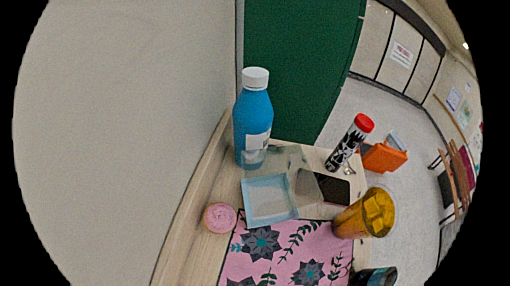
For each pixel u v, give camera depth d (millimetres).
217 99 294
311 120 430
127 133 95
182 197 205
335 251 181
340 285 119
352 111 2104
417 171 1130
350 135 238
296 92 377
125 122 92
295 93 380
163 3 87
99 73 57
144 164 120
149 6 75
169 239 147
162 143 147
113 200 77
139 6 65
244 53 333
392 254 504
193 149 227
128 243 82
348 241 190
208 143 289
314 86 349
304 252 191
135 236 95
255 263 182
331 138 1655
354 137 229
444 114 1470
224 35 249
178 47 137
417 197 846
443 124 1534
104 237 55
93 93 56
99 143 67
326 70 308
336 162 290
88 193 52
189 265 169
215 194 281
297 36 272
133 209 101
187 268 164
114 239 66
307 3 210
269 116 221
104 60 58
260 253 196
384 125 1887
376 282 59
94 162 62
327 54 280
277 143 384
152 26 90
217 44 231
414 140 1611
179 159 188
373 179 1200
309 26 247
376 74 2848
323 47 271
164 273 106
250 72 187
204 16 163
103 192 68
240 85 404
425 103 2488
